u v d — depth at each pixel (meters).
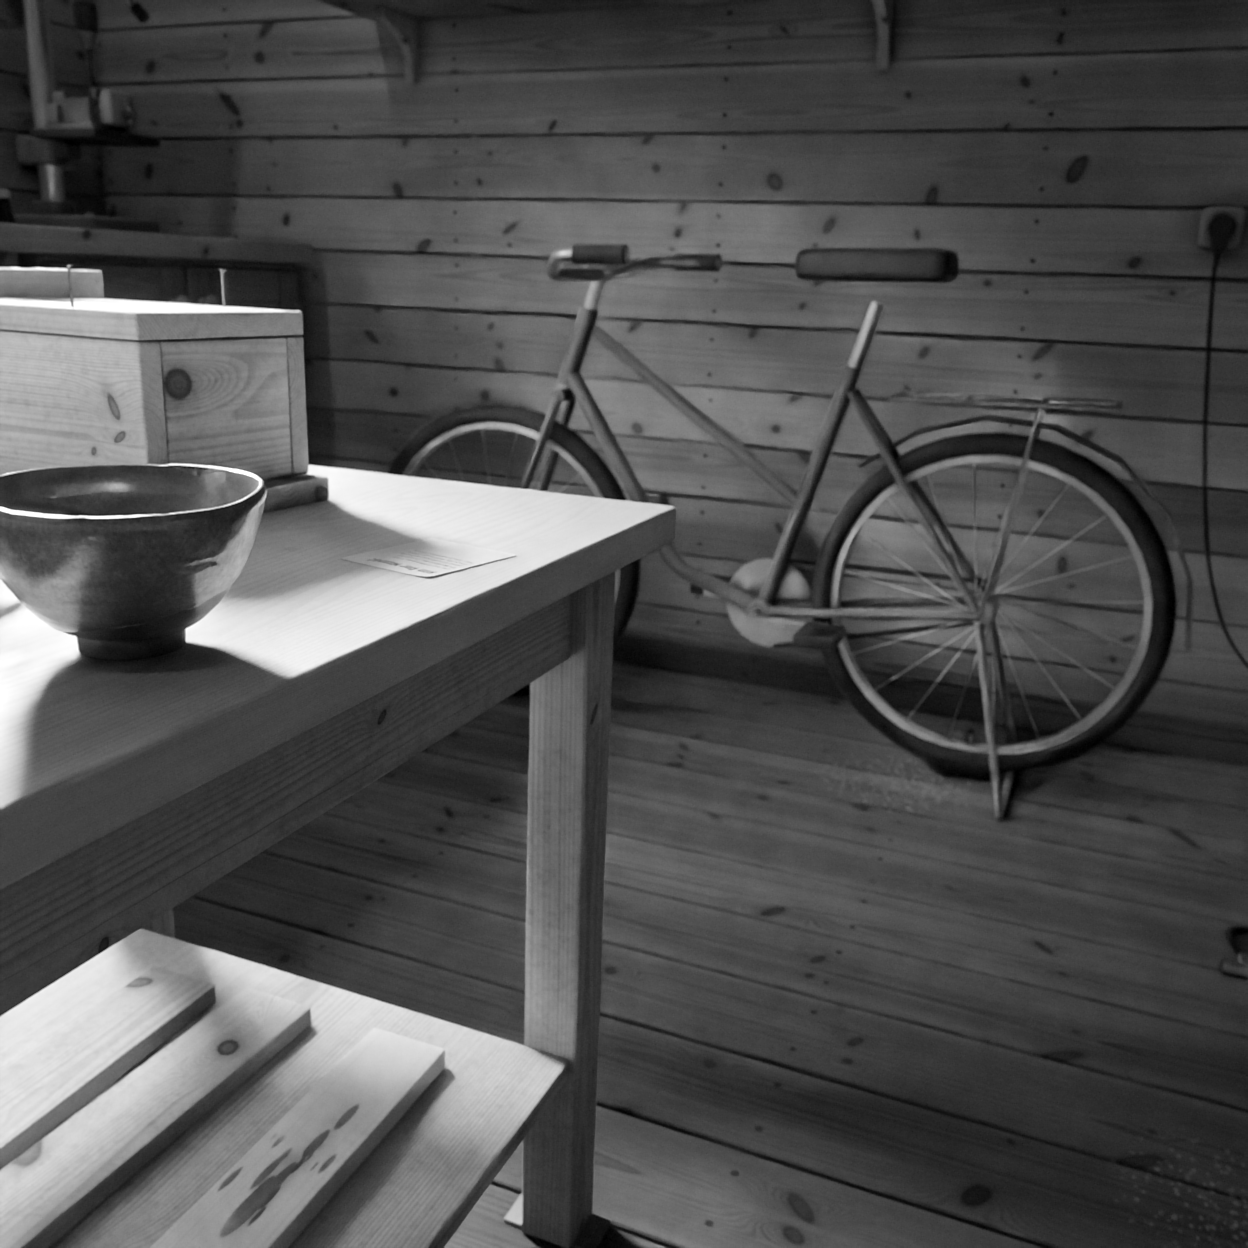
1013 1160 1.175
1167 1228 1.096
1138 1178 1.157
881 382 2.287
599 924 0.994
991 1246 1.068
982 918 1.626
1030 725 2.324
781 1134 1.198
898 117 2.160
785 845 1.817
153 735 0.437
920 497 2.027
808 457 2.381
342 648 0.546
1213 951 1.567
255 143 2.705
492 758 2.102
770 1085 1.271
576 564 0.760
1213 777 2.139
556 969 0.973
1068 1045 1.358
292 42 2.605
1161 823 1.943
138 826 0.501
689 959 1.501
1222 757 2.199
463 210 2.544
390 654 0.572
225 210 2.781
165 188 2.833
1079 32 2.017
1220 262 2.019
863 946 1.547
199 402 0.793
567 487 2.607
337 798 0.635
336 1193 0.837
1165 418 2.110
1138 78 1.999
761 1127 1.206
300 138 2.751
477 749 2.139
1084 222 2.085
